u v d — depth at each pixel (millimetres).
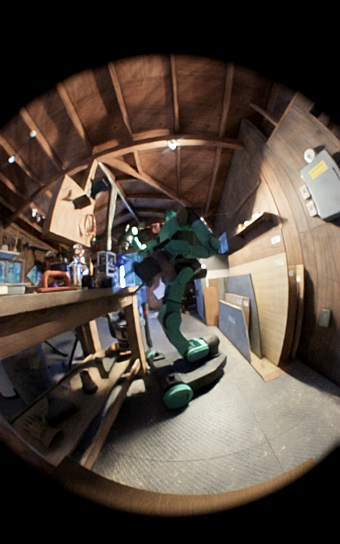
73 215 875
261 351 1005
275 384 564
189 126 838
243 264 1443
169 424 459
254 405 467
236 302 1498
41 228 2124
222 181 1826
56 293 247
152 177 1745
